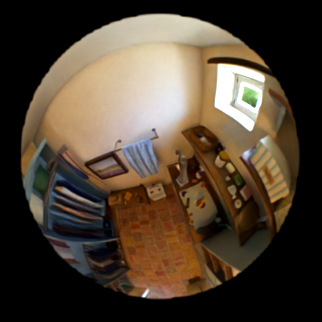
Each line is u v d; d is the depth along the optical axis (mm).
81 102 409
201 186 1072
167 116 789
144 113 708
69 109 379
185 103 716
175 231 1325
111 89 457
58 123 378
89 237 607
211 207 859
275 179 83
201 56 324
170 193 1924
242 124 376
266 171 139
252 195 341
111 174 1133
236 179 456
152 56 331
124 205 1445
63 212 544
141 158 791
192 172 1254
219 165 554
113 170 1078
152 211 1697
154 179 1708
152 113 729
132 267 673
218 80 387
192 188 1093
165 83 538
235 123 439
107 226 1305
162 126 864
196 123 933
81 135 622
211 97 569
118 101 555
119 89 482
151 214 1652
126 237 1285
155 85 538
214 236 562
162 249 1065
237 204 359
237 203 364
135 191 1626
